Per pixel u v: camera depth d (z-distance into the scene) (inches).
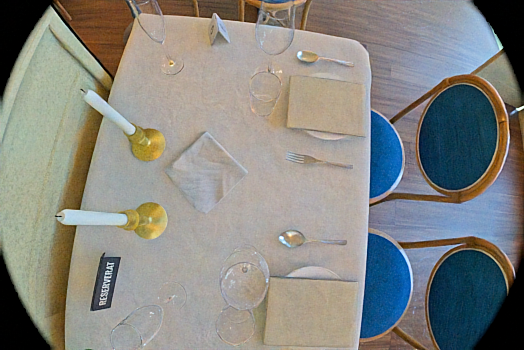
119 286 19.96
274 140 23.44
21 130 15.85
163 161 22.38
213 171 22.31
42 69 16.84
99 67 23.75
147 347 19.10
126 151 22.34
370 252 31.87
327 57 25.67
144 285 20.15
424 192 53.96
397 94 58.61
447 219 53.04
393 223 52.09
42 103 17.66
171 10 59.66
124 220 15.90
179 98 23.71
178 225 21.35
